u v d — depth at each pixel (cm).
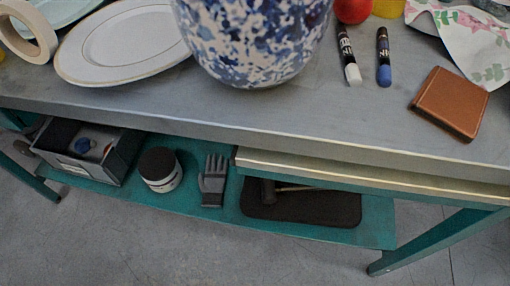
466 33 32.8
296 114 28.9
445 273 94.8
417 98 28.6
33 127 125.0
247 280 97.8
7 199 118.2
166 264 101.5
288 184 96.3
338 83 31.8
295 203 91.6
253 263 101.8
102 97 31.6
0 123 52.6
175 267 100.9
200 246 106.1
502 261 95.1
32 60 36.8
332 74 32.9
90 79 30.6
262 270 100.1
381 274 90.1
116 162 95.9
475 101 28.1
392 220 89.5
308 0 19.8
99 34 39.7
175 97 31.0
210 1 19.1
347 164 35.7
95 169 91.9
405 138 26.6
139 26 40.4
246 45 22.0
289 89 31.3
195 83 32.4
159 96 31.2
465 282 91.9
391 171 34.8
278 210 90.3
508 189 32.2
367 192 42.0
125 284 96.2
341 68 33.6
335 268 99.4
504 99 30.1
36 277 95.8
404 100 30.0
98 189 99.3
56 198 115.3
